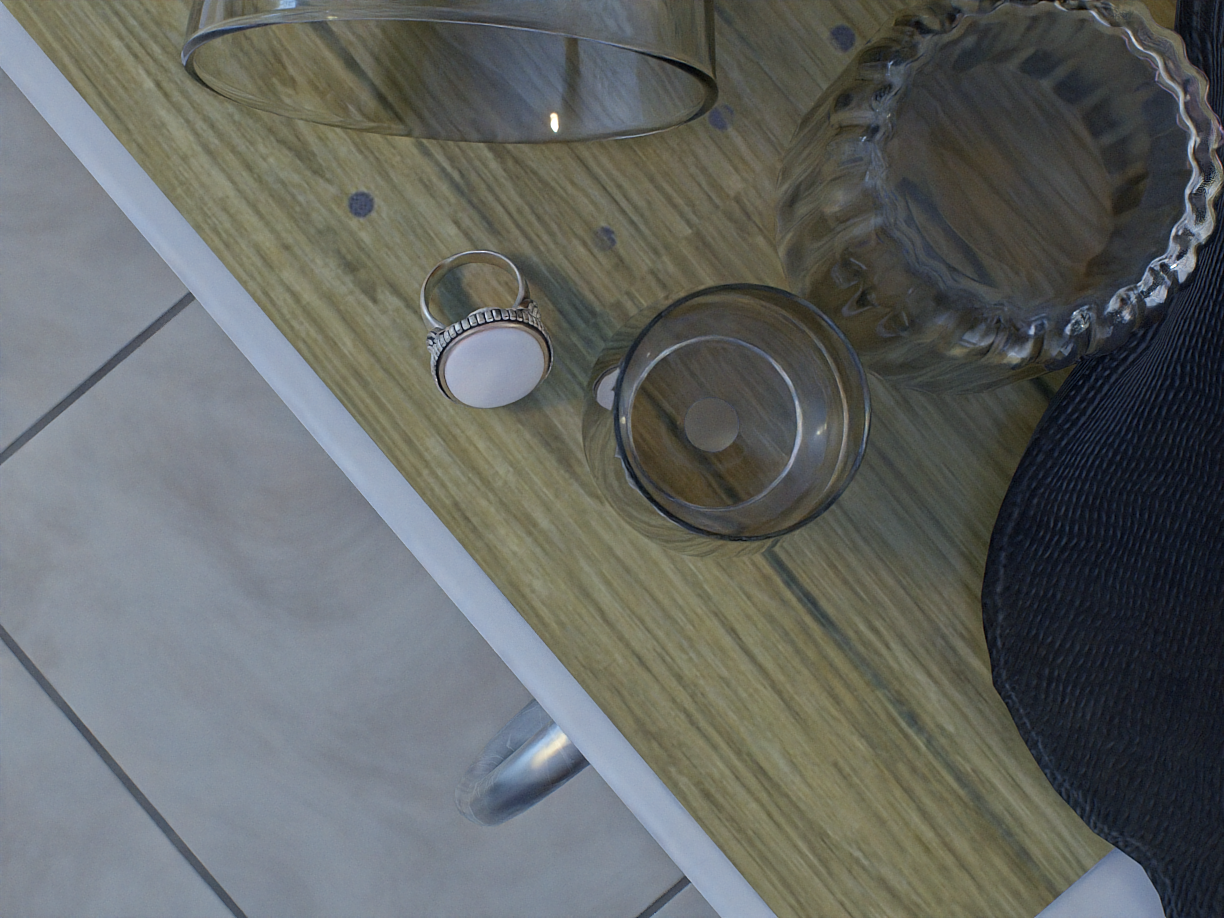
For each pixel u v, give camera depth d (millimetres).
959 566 583
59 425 1387
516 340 563
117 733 1383
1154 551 573
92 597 1385
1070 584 570
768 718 583
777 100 586
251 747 1382
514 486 584
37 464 1387
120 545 1385
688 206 586
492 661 1383
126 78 587
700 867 583
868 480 584
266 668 1383
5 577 1385
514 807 668
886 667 583
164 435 1387
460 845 1380
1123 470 571
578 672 583
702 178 586
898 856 581
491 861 1380
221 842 1381
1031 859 581
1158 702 574
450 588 586
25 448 1387
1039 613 570
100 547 1385
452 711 1382
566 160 586
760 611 583
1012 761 582
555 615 583
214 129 587
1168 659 575
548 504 584
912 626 583
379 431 585
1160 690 575
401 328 585
